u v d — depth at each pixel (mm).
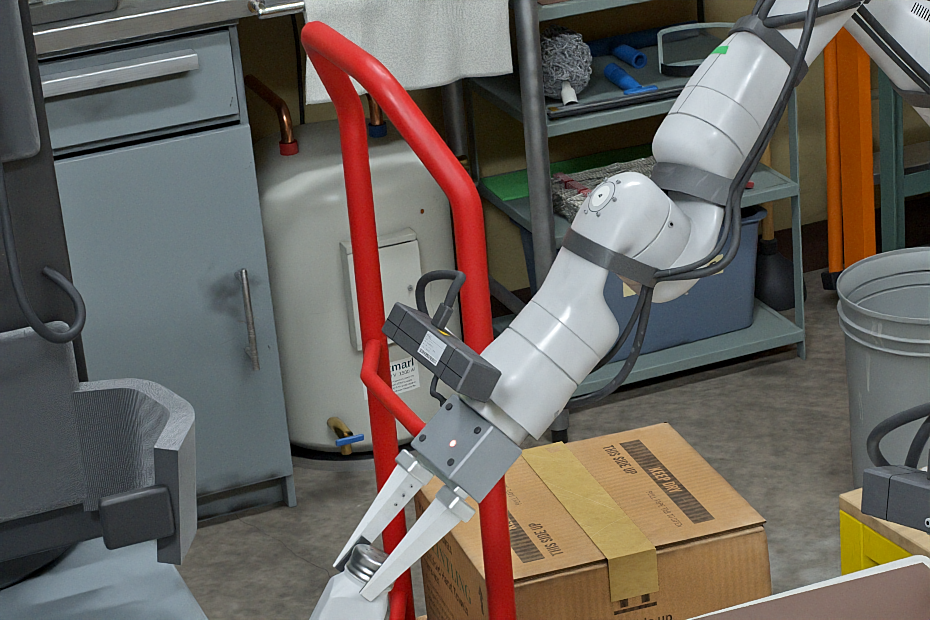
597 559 2234
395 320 1799
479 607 2258
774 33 1828
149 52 3603
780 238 4692
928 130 4744
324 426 4068
